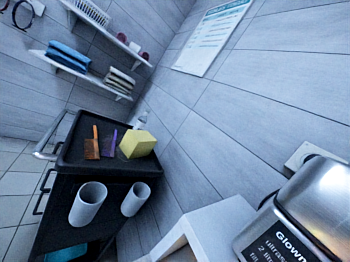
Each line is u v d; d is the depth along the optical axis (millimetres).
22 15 662
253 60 486
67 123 1116
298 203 119
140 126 612
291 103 350
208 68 662
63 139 1167
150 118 981
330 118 279
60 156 267
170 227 519
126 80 1009
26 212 646
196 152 553
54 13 729
